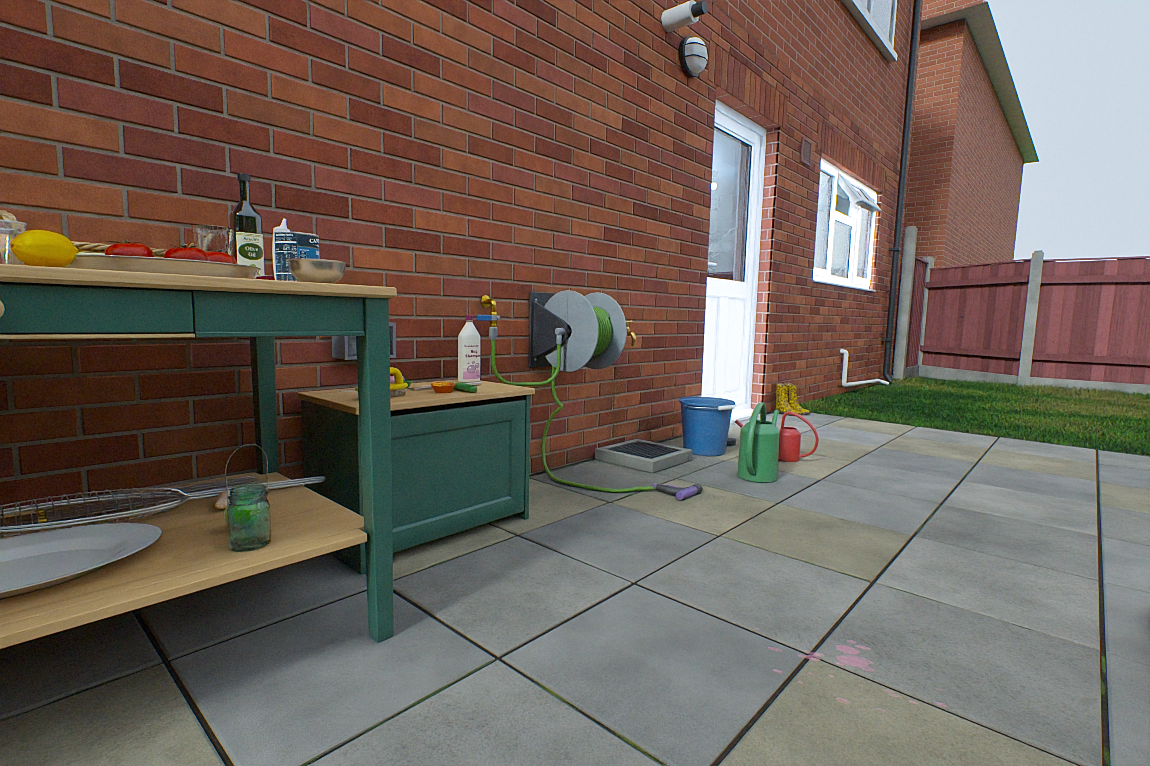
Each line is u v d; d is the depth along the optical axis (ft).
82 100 4.257
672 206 10.150
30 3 4.010
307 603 4.411
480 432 5.773
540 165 7.721
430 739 3.033
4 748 2.903
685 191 10.412
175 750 2.918
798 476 8.363
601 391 9.140
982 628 4.279
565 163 8.094
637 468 8.511
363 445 3.799
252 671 3.573
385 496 3.845
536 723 3.171
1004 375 21.231
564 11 7.787
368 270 6.063
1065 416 14.515
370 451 3.742
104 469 4.554
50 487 4.324
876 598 4.707
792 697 3.447
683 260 10.576
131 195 4.521
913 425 12.821
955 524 6.506
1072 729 3.225
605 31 8.435
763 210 13.488
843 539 5.974
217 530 3.792
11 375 4.113
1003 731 3.209
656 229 9.851
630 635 4.080
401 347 6.417
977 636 4.167
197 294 2.957
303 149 5.449
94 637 3.894
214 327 3.028
